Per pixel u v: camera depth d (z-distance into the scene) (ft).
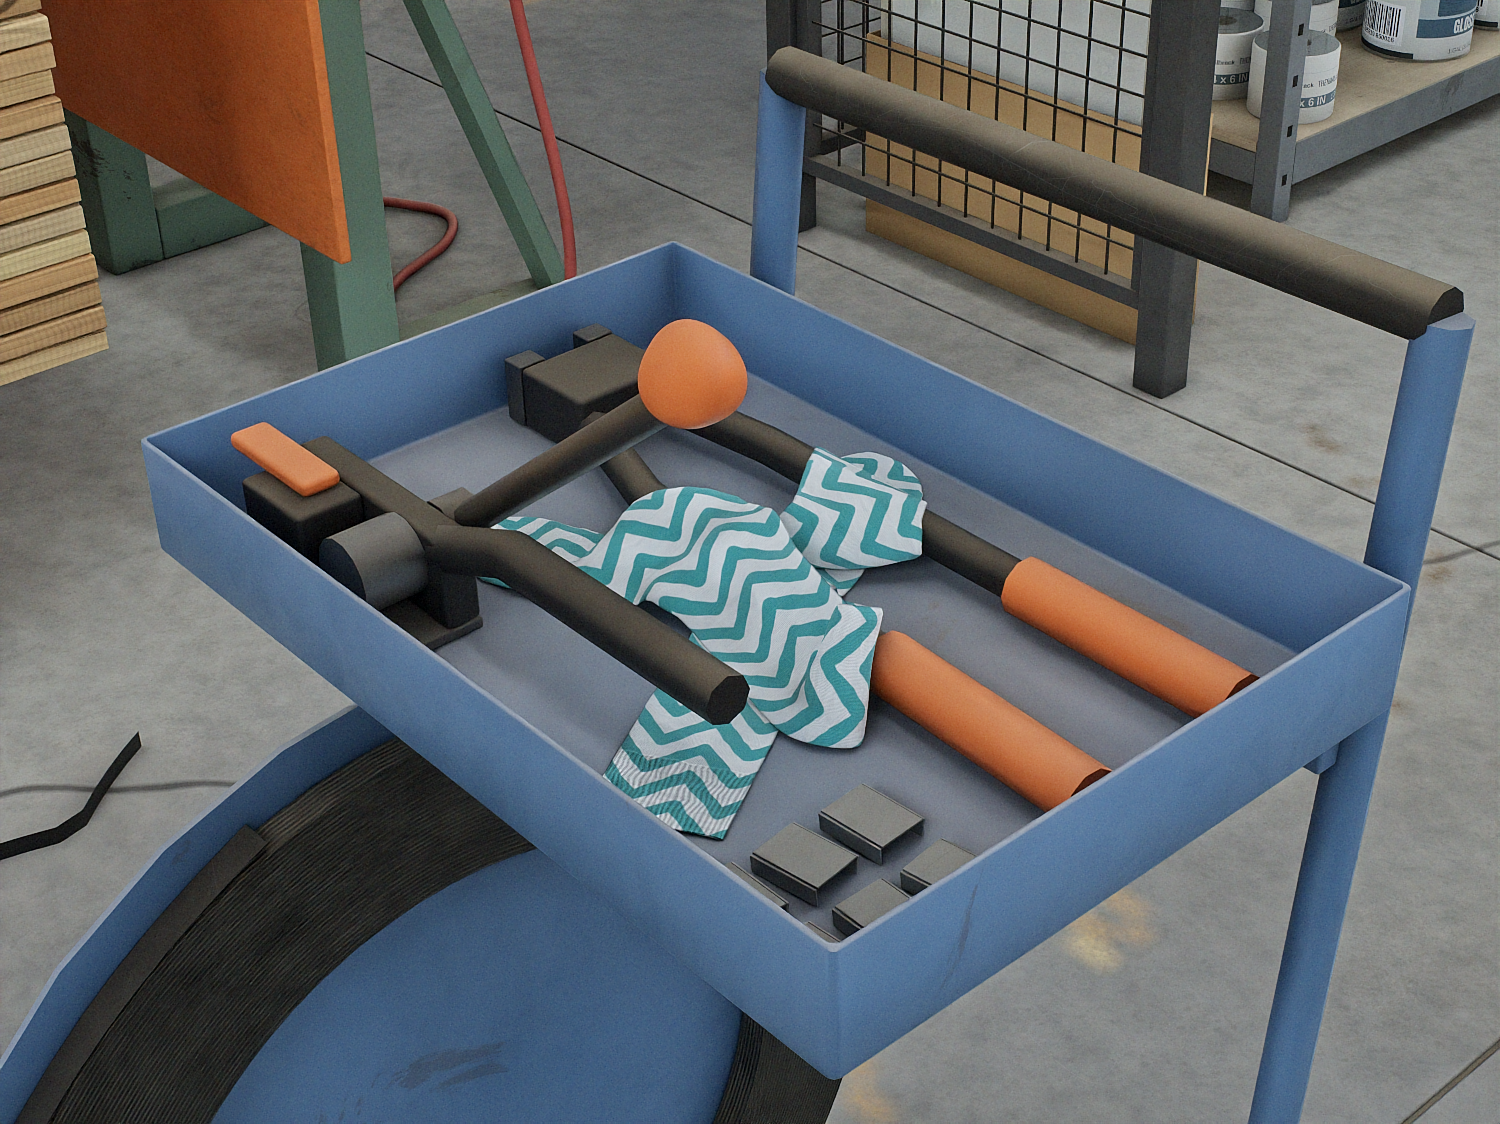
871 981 2.445
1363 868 6.750
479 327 3.713
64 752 7.396
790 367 3.804
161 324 10.104
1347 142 10.873
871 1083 6.049
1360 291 2.995
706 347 2.586
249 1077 3.621
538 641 3.215
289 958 3.479
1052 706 3.054
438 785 3.547
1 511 8.731
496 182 9.286
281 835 3.389
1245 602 3.184
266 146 8.275
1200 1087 6.009
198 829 3.343
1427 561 8.187
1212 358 9.584
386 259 8.947
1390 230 10.655
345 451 3.359
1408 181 11.145
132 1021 3.314
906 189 10.174
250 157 8.410
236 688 7.683
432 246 10.757
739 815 2.869
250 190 8.514
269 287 10.409
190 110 8.655
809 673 2.986
